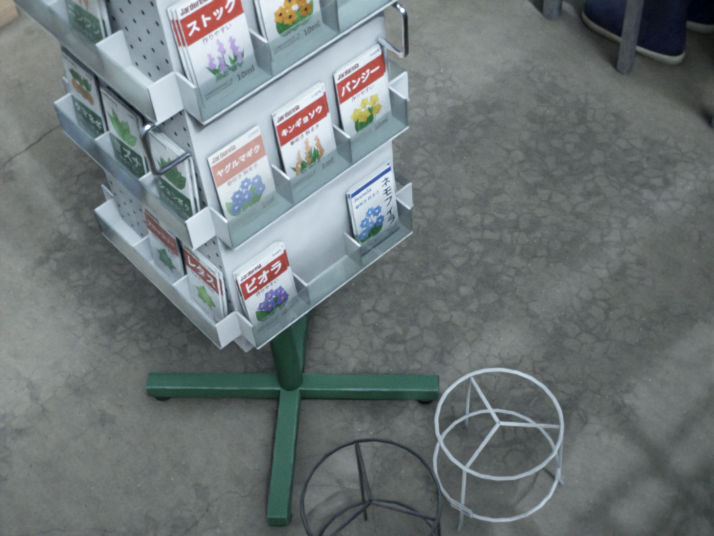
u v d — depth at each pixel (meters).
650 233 2.254
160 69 1.210
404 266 2.247
